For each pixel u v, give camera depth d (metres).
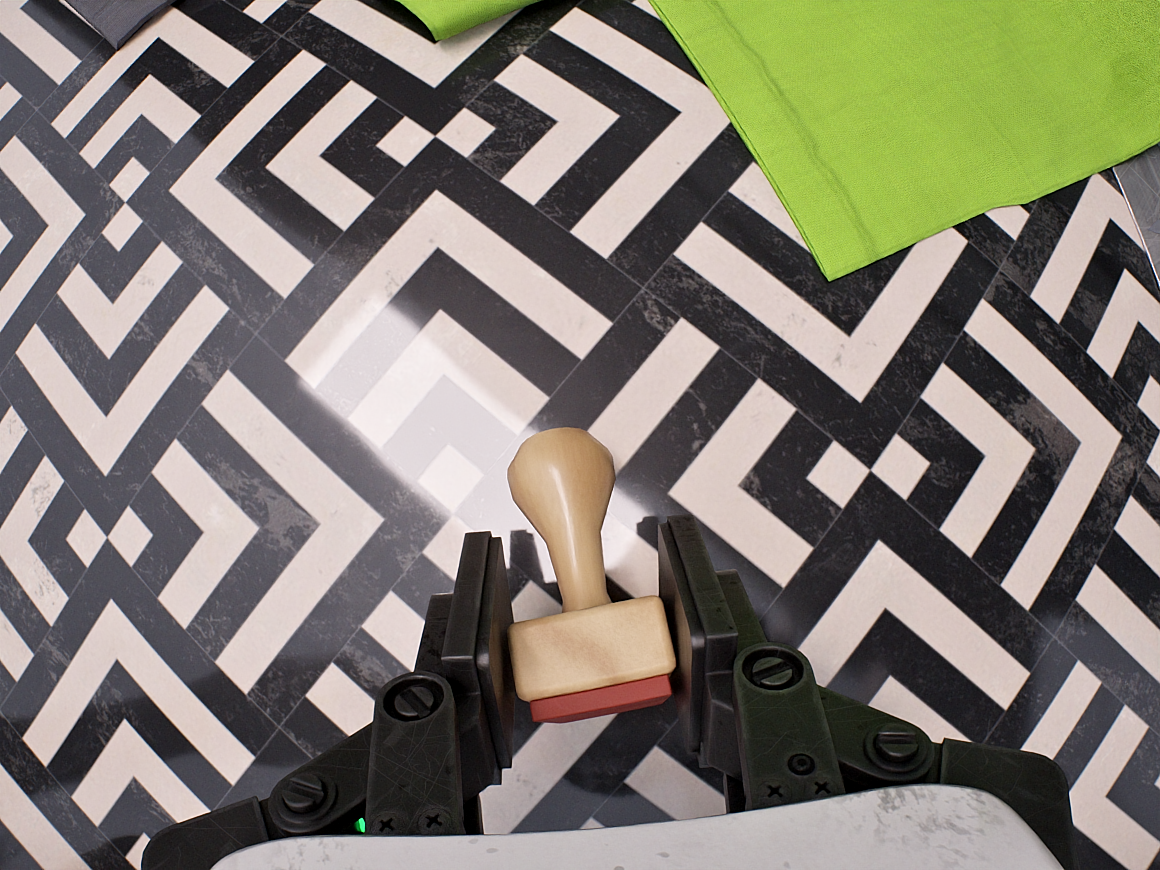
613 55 0.193
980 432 0.174
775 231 0.183
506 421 0.177
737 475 0.173
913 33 0.191
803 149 0.184
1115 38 0.179
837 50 0.190
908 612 0.167
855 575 0.169
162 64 0.198
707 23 0.192
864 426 0.175
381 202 0.187
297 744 0.165
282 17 0.199
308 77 0.194
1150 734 0.159
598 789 0.162
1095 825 0.155
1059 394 0.175
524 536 0.172
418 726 0.089
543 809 0.162
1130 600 0.165
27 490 0.176
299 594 0.171
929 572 0.169
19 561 0.173
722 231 0.183
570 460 0.149
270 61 0.196
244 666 0.168
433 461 0.175
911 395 0.176
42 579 0.172
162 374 0.181
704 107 0.189
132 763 0.164
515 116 0.190
